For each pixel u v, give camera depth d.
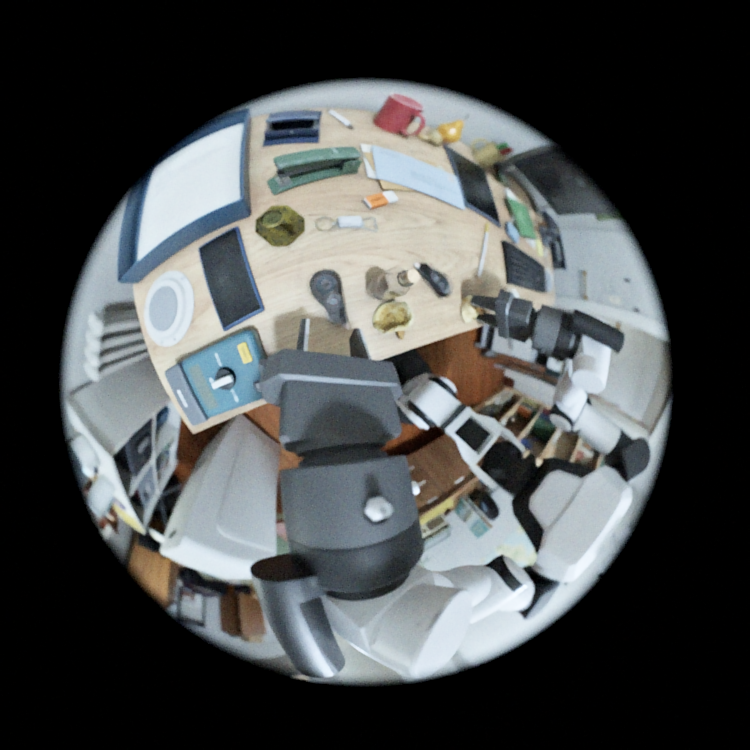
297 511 0.062
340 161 0.113
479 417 0.444
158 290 0.106
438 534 0.768
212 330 0.179
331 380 0.112
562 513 0.128
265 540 0.411
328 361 0.118
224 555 0.231
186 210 0.072
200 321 0.166
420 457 1.229
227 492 0.442
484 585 0.073
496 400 1.716
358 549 0.050
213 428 0.866
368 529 0.056
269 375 0.100
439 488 0.945
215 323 0.177
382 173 0.150
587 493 0.101
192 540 0.181
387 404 0.122
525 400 1.507
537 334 0.180
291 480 0.071
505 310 0.210
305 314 0.223
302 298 0.213
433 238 0.235
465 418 0.464
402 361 0.986
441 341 1.245
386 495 0.069
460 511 0.907
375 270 0.231
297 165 0.091
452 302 0.297
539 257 0.369
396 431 0.112
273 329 0.214
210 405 0.181
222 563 0.208
